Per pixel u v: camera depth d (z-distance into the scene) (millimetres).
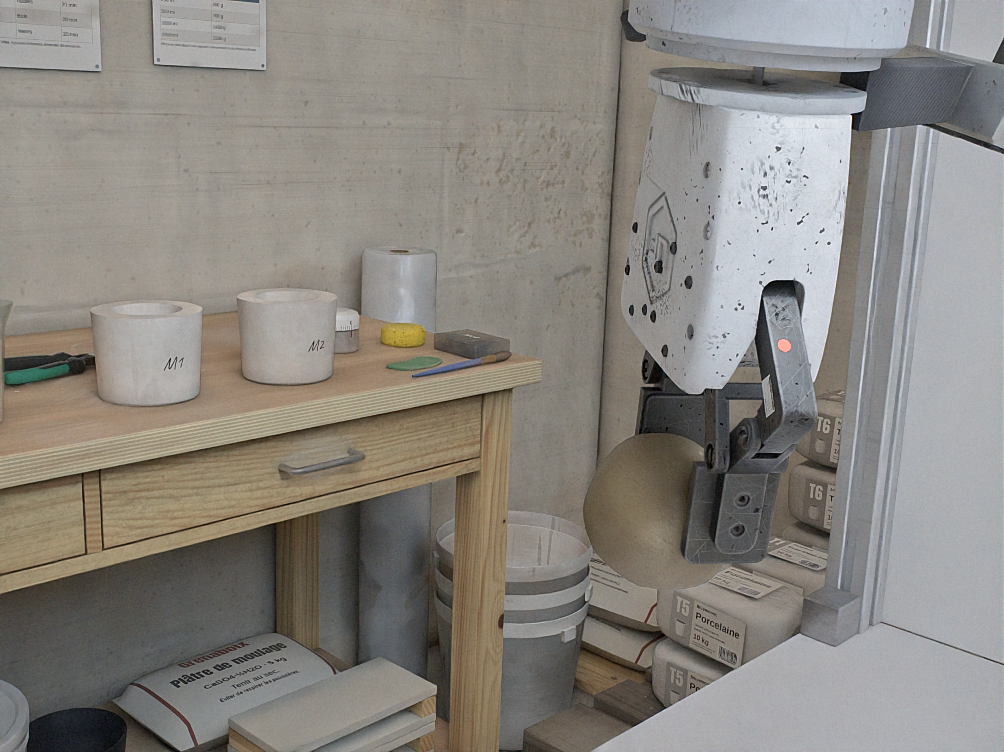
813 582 2029
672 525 438
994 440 970
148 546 1398
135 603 2051
